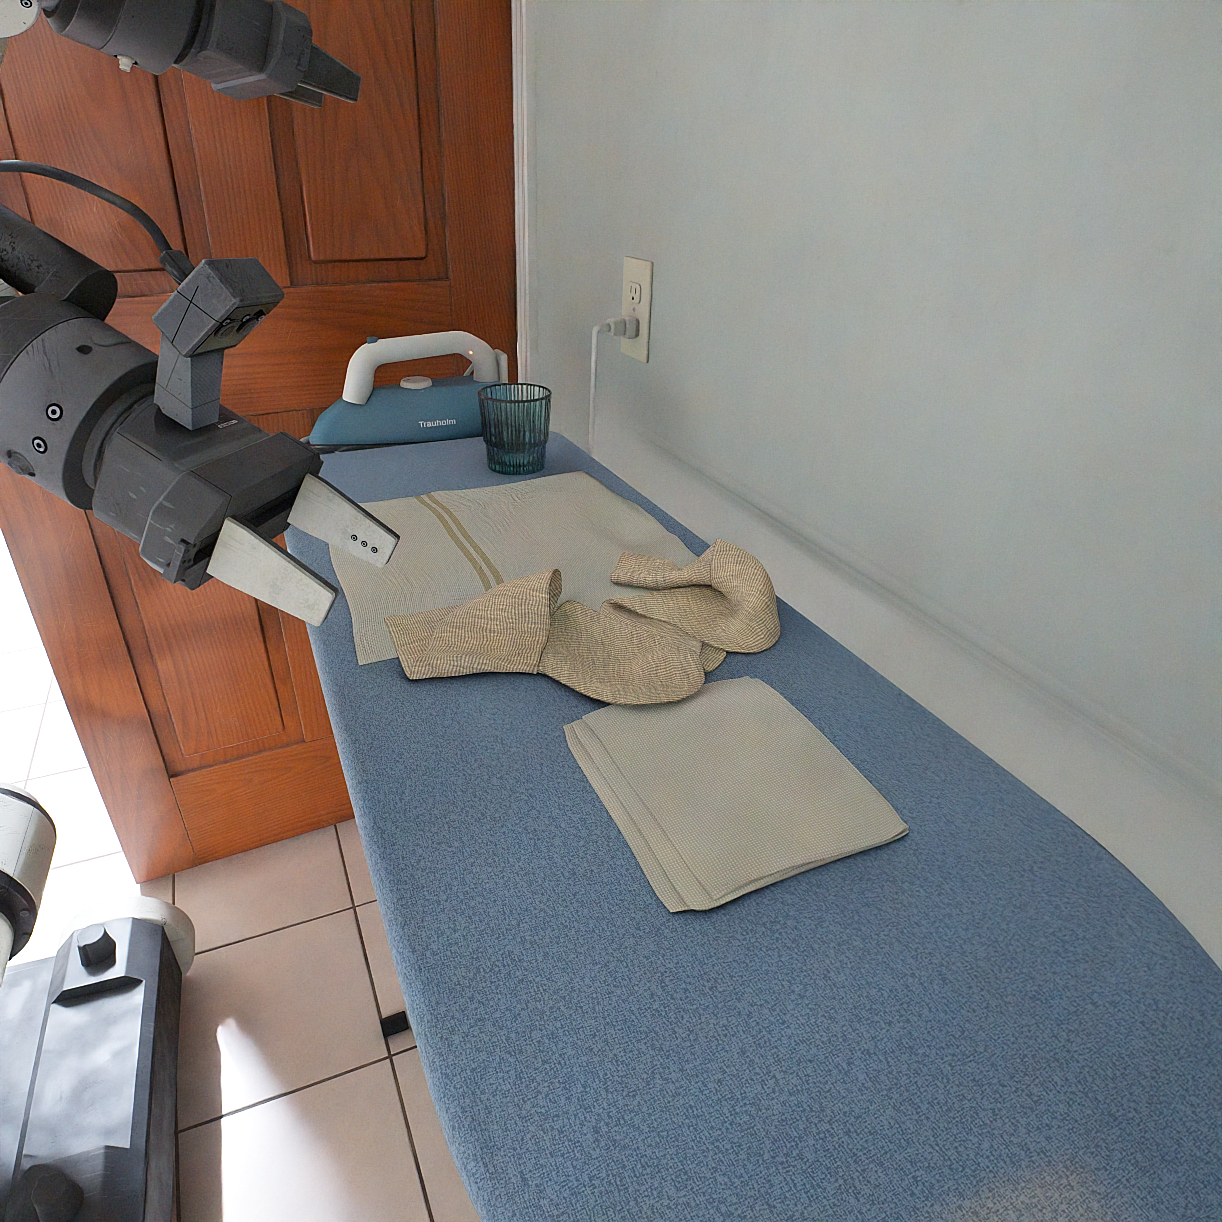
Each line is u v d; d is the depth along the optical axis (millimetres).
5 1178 857
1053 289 461
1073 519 479
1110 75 404
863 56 555
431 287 1212
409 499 837
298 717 1454
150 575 1208
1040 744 532
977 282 509
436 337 1020
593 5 893
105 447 367
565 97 1004
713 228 766
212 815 1448
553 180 1087
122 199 338
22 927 752
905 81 526
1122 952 365
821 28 585
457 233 1193
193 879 1470
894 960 361
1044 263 463
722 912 383
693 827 425
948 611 587
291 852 1540
